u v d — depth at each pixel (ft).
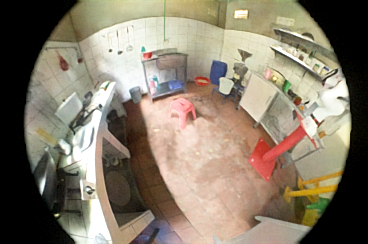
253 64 3.591
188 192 2.187
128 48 2.457
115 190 1.500
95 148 0.916
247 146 3.236
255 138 3.488
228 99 5.336
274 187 1.656
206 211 1.678
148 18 1.685
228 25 2.913
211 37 4.001
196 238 0.881
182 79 6.152
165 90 4.812
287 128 2.707
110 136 1.840
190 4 1.481
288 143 1.419
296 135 1.094
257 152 2.956
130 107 4.559
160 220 1.358
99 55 1.759
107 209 0.383
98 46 1.349
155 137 3.429
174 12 1.832
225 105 4.905
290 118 2.400
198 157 3.004
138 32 2.163
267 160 2.428
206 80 6.452
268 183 1.908
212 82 6.471
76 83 1.137
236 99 5.465
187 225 1.297
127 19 1.180
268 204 1.218
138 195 1.754
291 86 1.804
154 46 3.363
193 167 2.758
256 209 1.285
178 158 2.956
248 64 3.942
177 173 2.605
